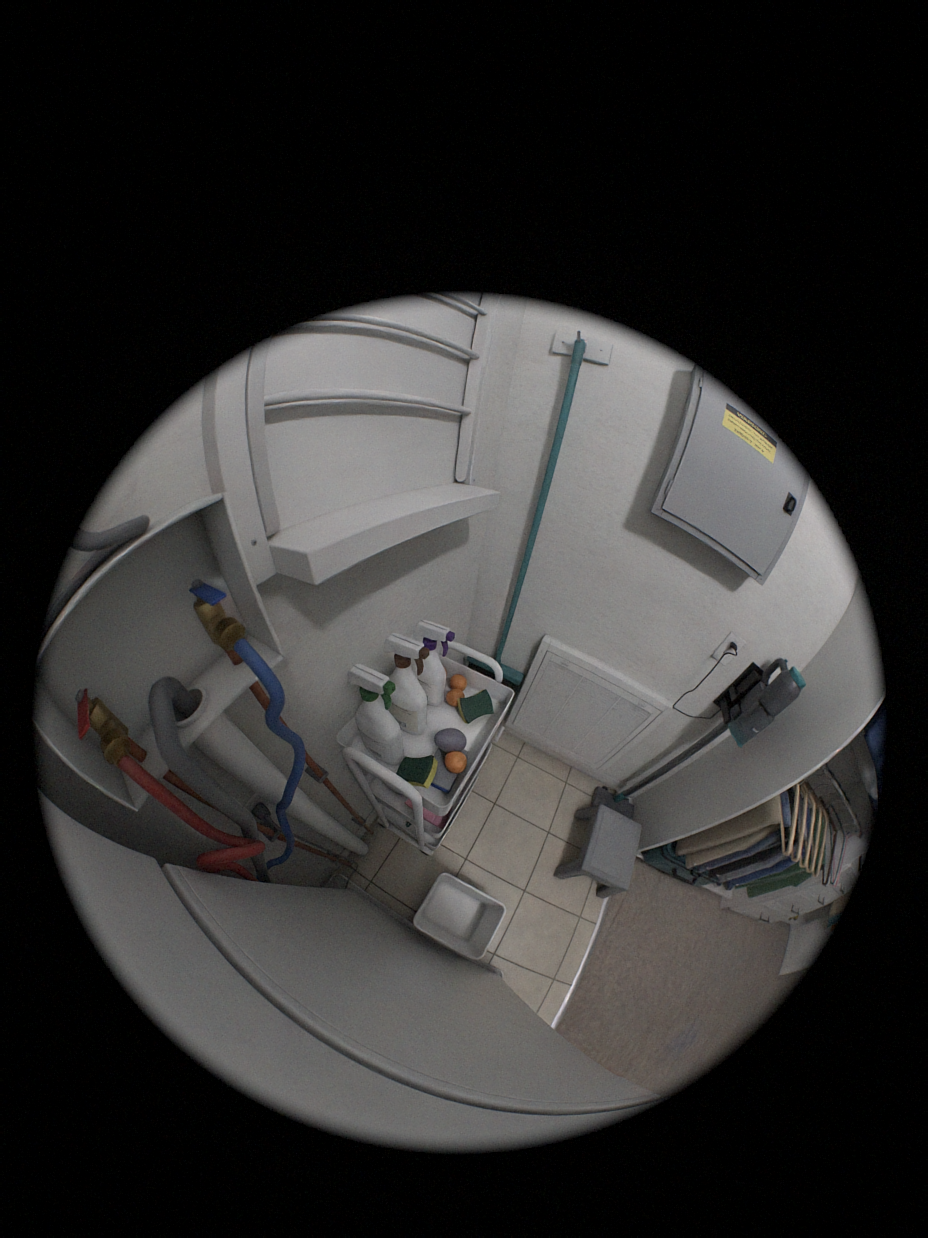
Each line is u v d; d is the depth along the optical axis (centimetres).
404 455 34.8
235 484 15.6
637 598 70.7
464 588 89.6
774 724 56.1
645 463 42.4
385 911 95.8
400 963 45.5
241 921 22.2
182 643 22.1
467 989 48.8
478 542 80.2
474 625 112.2
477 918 98.2
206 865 23.6
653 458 40.1
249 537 20.8
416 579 61.7
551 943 93.7
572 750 129.1
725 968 75.1
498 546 82.0
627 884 90.5
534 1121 6.4
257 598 22.4
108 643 12.8
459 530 66.2
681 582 59.4
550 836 121.7
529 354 29.7
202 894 20.2
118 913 6.5
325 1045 11.6
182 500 13.5
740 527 33.8
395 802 85.2
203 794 21.6
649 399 27.4
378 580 50.1
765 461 16.3
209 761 32.4
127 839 19.3
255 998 12.2
